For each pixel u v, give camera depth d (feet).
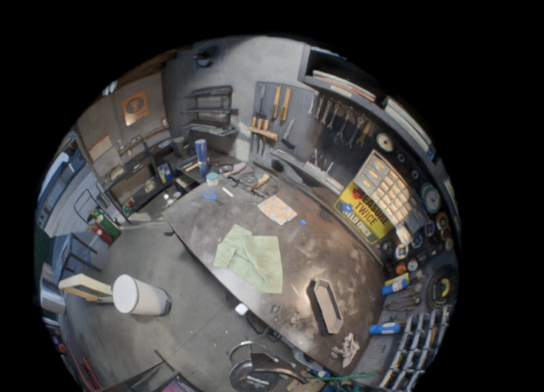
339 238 2.942
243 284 2.384
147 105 2.652
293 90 1.283
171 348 4.088
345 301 2.322
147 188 6.412
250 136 3.111
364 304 2.287
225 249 2.603
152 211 6.660
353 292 2.405
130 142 3.839
